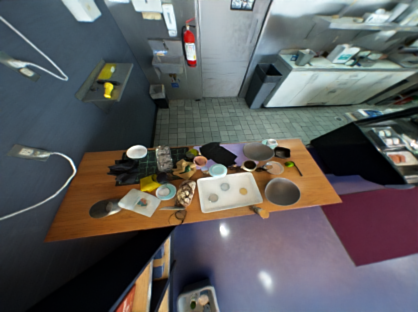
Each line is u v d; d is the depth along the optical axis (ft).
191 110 7.239
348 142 4.429
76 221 1.742
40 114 1.763
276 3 3.976
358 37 5.107
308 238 4.101
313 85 5.963
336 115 7.753
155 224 1.776
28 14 1.780
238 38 4.912
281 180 2.103
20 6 1.704
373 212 4.655
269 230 4.163
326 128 7.052
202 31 4.572
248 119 7.094
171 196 1.954
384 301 3.400
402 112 3.182
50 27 2.047
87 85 2.598
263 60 5.816
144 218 1.808
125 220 1.781
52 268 1.669
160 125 6.461
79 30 2.597
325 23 4.036
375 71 5.509
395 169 3.425
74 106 2.271
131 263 2.121
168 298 2.742
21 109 1.578
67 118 2.121
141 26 4.187
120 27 4.157
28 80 1.683
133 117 4.304
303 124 7.126
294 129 6.862
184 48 4.760
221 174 2.063
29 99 1.667
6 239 1.331
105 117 2.998
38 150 1.678
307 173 2.362
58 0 2.241
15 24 1.630
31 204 1.553
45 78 1.881
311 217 4.457
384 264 3.841
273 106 7.331
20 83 1.601
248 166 2.320
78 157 2.218
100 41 3.180
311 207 4.646
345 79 5.810
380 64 5.575
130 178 2.037
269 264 3.686
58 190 1.854
